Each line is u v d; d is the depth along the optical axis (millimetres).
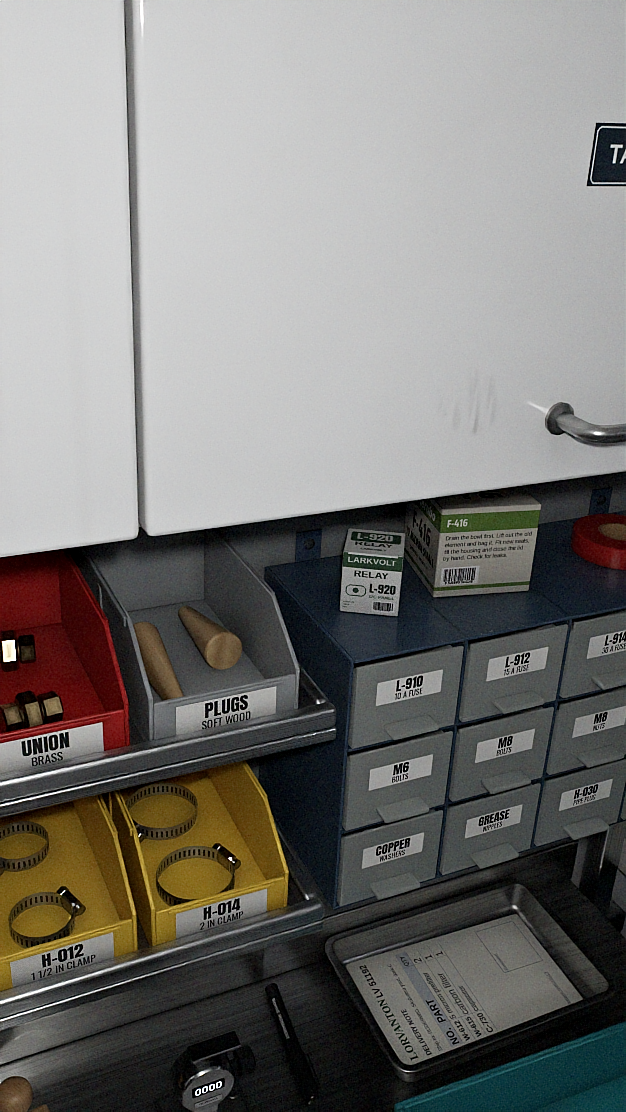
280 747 699
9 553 480
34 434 462
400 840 848
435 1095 901
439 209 500
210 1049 929
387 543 813
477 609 833
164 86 425
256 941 768
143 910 760
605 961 1144
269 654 742
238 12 426
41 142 414
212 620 793
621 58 508
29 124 410
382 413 534
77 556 801
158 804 895
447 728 822
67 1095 967
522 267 533
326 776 825
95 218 435
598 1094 989
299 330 495
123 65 416
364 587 807
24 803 632
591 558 921
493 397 559
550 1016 1031
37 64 403
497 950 1144
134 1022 1043
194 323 472
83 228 435
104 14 405
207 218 455
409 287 511
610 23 498
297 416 514
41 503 476
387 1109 970
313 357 504
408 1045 1028
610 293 564
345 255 489
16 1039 986
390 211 490
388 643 777
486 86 484
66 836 854
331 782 817
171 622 827
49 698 682
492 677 816
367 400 527
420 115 477
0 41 394
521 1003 1081
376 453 542
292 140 457
